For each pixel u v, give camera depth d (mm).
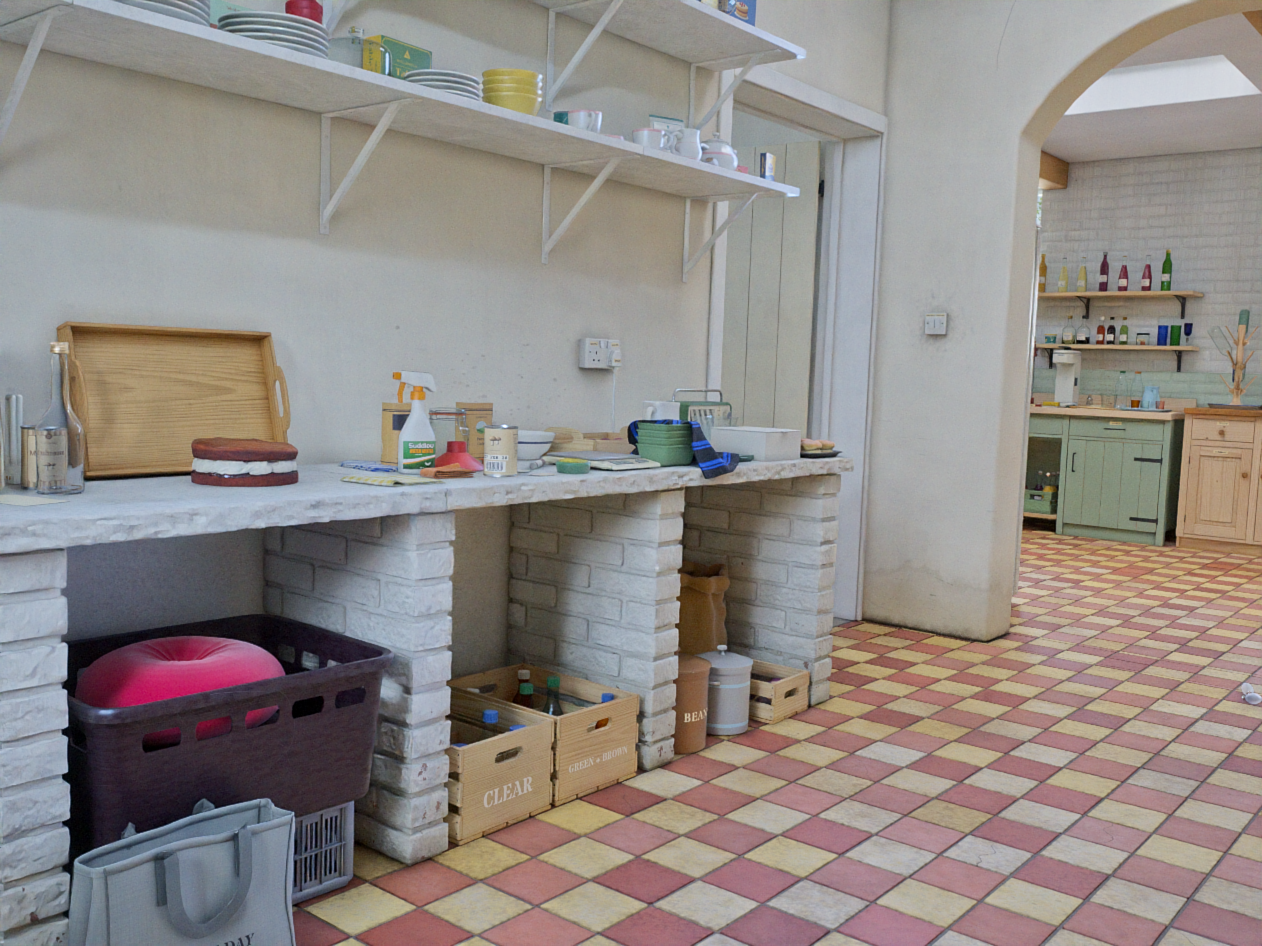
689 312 3798
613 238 3474
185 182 2410
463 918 2143
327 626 2482
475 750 2475
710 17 3206
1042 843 2588
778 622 3642
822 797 2822
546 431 3174
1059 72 4265
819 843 2544
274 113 2557
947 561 4627
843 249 4825
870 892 2311
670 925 2145
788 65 4131
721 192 3603
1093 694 3848
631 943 2073
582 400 3426
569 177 3304
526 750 2603
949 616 4632
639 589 2941
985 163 4456
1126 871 2455
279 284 2603
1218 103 6419
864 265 4768
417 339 2923
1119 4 4122
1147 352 8022
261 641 2474
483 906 2193
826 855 2482
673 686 3000
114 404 2285
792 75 4156
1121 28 4121
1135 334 8067
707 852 2475
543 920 2147
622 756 2873
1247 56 5495
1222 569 6617
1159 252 7945
